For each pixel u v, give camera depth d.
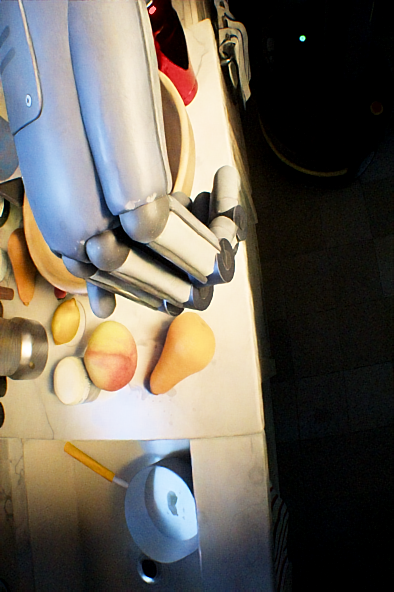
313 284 1.251
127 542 0.671
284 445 1.208
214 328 0.462
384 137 1.212
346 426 1.135
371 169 1.219
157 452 0.676
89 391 0.482
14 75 0.084
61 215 0.096
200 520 0.431
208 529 0.425
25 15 0.073
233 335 0.451
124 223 0.089
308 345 1.228
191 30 0.551
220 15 0.798
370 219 1.199
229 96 0.994
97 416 0.511
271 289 1.308
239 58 0.821
